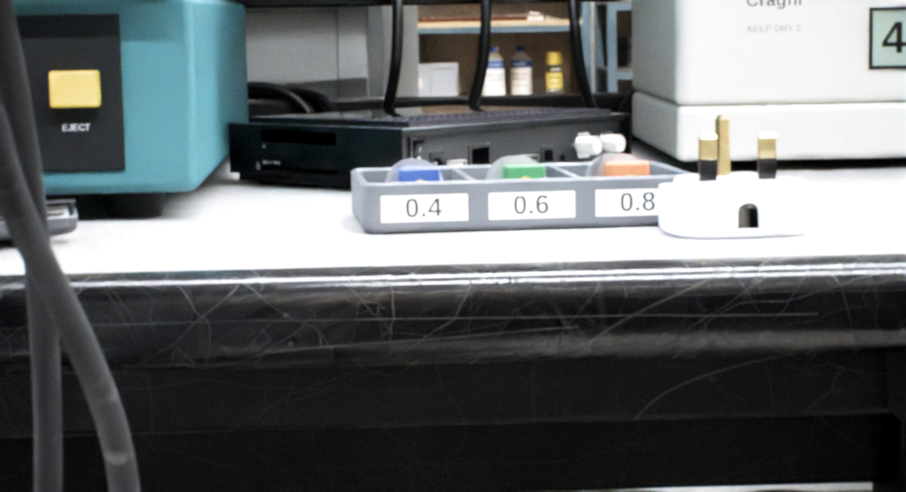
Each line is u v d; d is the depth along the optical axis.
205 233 0.801
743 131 1.058
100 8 0.842
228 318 0.668
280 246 0.749
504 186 0.785
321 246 0.746
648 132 1.194
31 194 0.437
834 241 0.731
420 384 0.752
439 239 0.763
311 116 1.036
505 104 1.338
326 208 0.900
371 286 0.670
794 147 1.059
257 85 1.325
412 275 0.673
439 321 0.671
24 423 0.747
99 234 0.805
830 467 1.323
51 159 0.847
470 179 0.803
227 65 1.066
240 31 1.198
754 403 0.759
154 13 0.843
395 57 1.202
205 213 0.887
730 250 0.709
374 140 0.969
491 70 8.507
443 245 0.742
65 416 0.747
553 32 8.796
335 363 0.675
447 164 0.984
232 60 1.111
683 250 0.711
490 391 0.753
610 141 1.054
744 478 1.321
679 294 0.674
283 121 1.025
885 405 0.761
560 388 0.755
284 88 1.325
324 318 0.669
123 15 0.843
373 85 4.079
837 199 0.896
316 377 0.750
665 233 0.769
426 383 0.752
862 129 1.058
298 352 0.671
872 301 0.677
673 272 0.676
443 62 8.788
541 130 1.029
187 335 0.668
